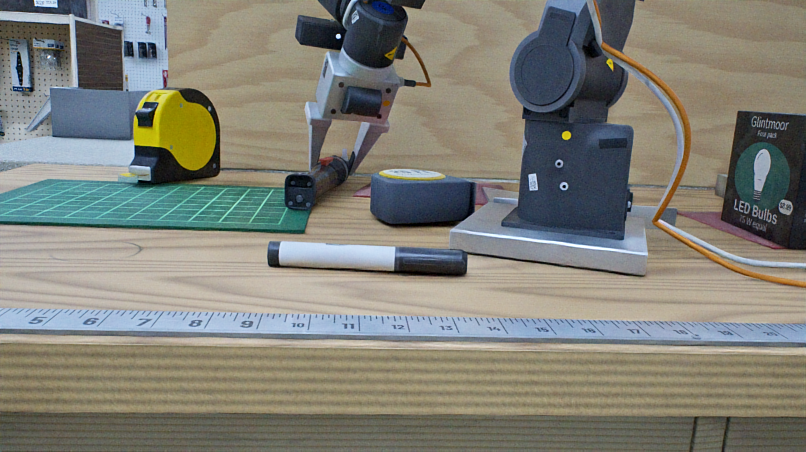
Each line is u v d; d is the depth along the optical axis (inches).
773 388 13.48
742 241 23.79
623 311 15.32
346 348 12.54
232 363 12.42
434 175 24.04
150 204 24.33
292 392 12.64
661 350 13.14
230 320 13.10
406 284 16.55
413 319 13.69
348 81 26.89
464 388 12.92
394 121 35.98
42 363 12.12
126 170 33.25
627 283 17.65
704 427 14.93
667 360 13.15
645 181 37.87
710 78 36.90
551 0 19.10
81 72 110.31
